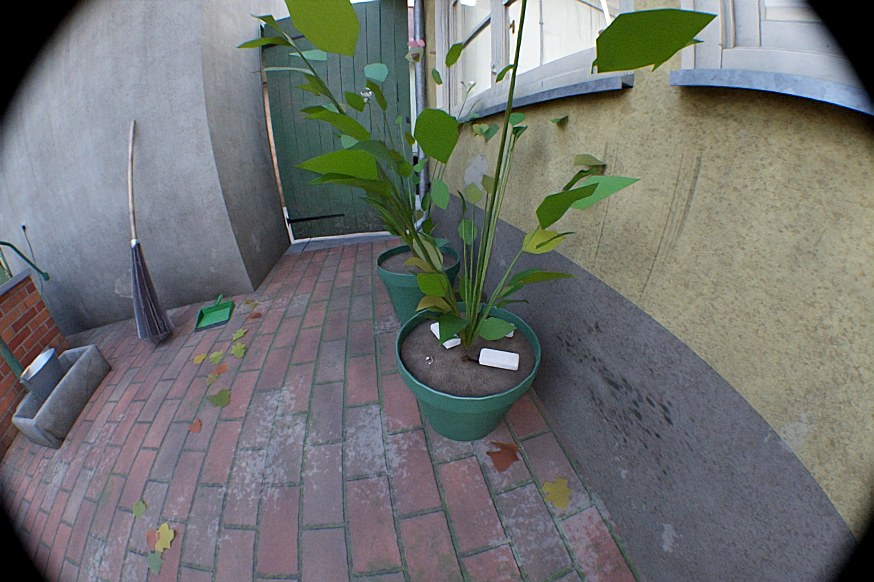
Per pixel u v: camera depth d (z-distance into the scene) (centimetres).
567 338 66.2
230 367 95.7
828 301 10.2
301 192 212.7
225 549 39.0
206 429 68.7
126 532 29.6
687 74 18.1
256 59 127.4
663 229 33.9
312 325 122.2
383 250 207.2
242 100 122.5
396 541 48.8
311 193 214.6
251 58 119.6
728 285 24.3
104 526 26.5
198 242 124.3
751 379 21.1
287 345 109.3
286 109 167.9
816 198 9.6
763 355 19.4
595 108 39.7
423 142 23.5
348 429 75.6
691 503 28.0
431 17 113.6
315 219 228.7
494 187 29.9
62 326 98.1
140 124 71.8
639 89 28.7
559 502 54.6
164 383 83.1
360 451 69.4
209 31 64.7
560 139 52.9
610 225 45.6
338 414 80.2
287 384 90.0
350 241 231.8
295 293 150.5
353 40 17.1
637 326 42.9
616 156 39.3
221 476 56.1
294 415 78.6
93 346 72.6
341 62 152.0
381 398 86.4
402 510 55.5
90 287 101.3
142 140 77.5
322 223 232.2
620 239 43.8
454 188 141.3
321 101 169.3
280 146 185.7
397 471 64.7
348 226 236.7
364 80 163.8
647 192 35.2
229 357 101.0
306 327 120.8
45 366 40.4
